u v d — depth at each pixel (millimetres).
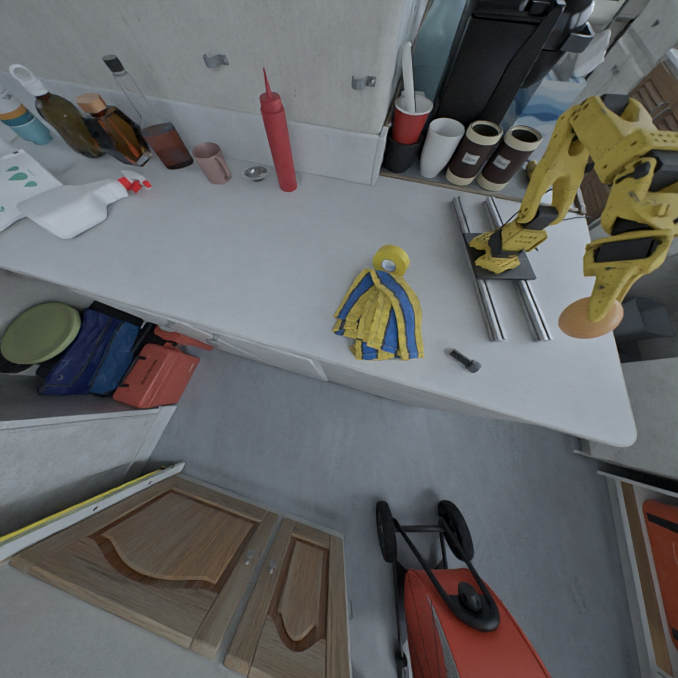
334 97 408
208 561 625
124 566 550
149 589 508
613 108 227
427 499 1018
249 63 398
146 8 369
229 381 1226
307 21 332
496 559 937
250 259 446
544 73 420
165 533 673
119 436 884
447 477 1053
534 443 1114
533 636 848
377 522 955
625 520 929
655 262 174
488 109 453
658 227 185
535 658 470
